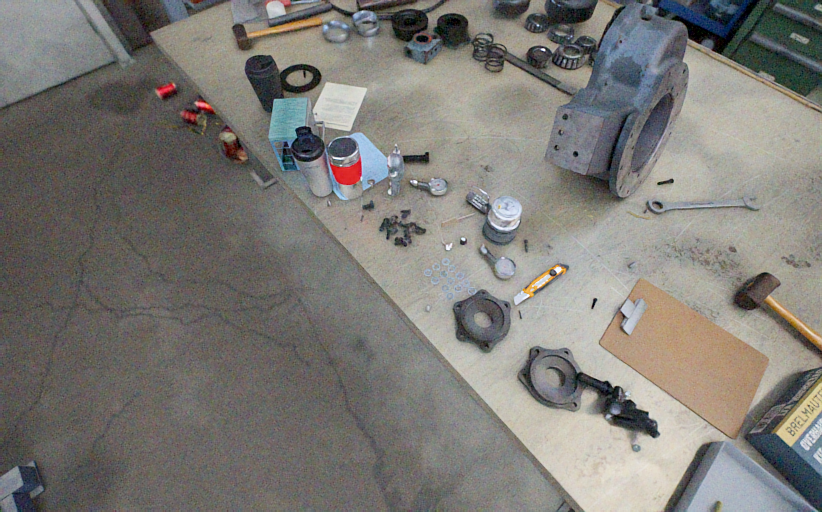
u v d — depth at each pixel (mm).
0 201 2173
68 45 2532
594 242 1101
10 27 2307
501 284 1037
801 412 801
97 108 2536
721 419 875
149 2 2892
